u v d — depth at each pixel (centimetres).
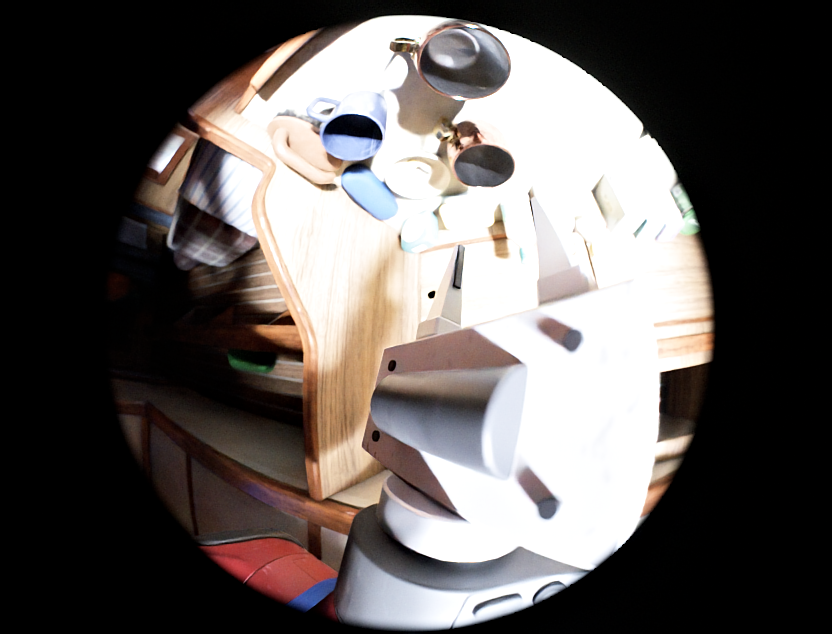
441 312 12.4
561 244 6.8
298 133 21.7
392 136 27.7
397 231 56.9
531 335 5.6
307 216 32.2
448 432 5.2
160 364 93.2
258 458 38.7
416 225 47.7
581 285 5.4
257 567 6.1
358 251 43.6
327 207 36.1
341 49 11.6
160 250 68.7
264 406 76.2
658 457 20.1
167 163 45.4
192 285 95.0
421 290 57.4
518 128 22.9
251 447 43.5
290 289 29.3
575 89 12.4
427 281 57.0
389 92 19.3
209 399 78.0
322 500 28.9
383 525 5.7
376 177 35.7
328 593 5.2
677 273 24.1
